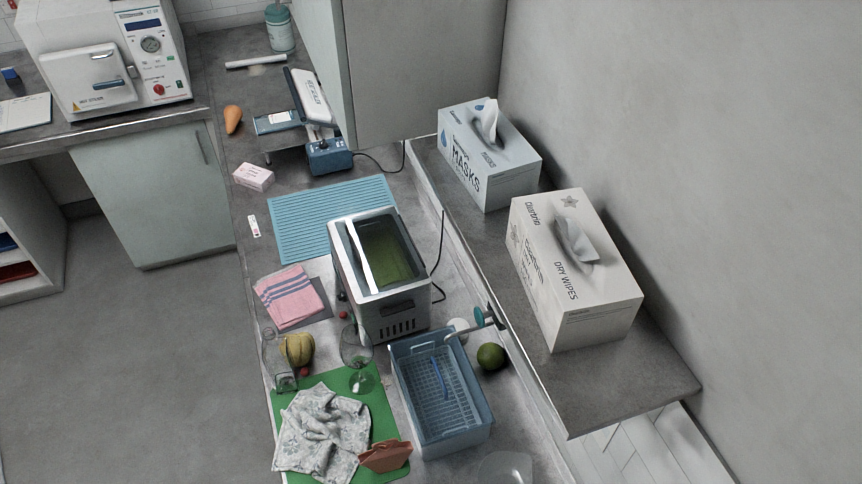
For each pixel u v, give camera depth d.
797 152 0.548
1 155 2.140
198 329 2.684
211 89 2.371
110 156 2.334
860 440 0.562
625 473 1.047
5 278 2.719
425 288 1.473
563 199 0.866
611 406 0.758
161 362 2.570
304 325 1.623
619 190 0.849
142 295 2.809
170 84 2.234
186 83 2.253
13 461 2.277
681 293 0.772
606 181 0.876
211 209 2.695
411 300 1.488
